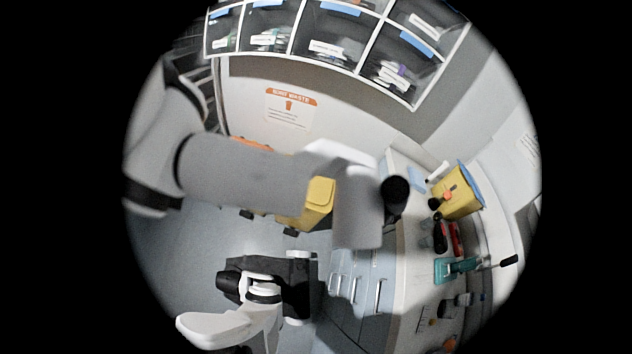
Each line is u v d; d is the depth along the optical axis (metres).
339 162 0.149
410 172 0.535
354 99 0.496
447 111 0.393
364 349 0.187
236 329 0.070
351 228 0.128
